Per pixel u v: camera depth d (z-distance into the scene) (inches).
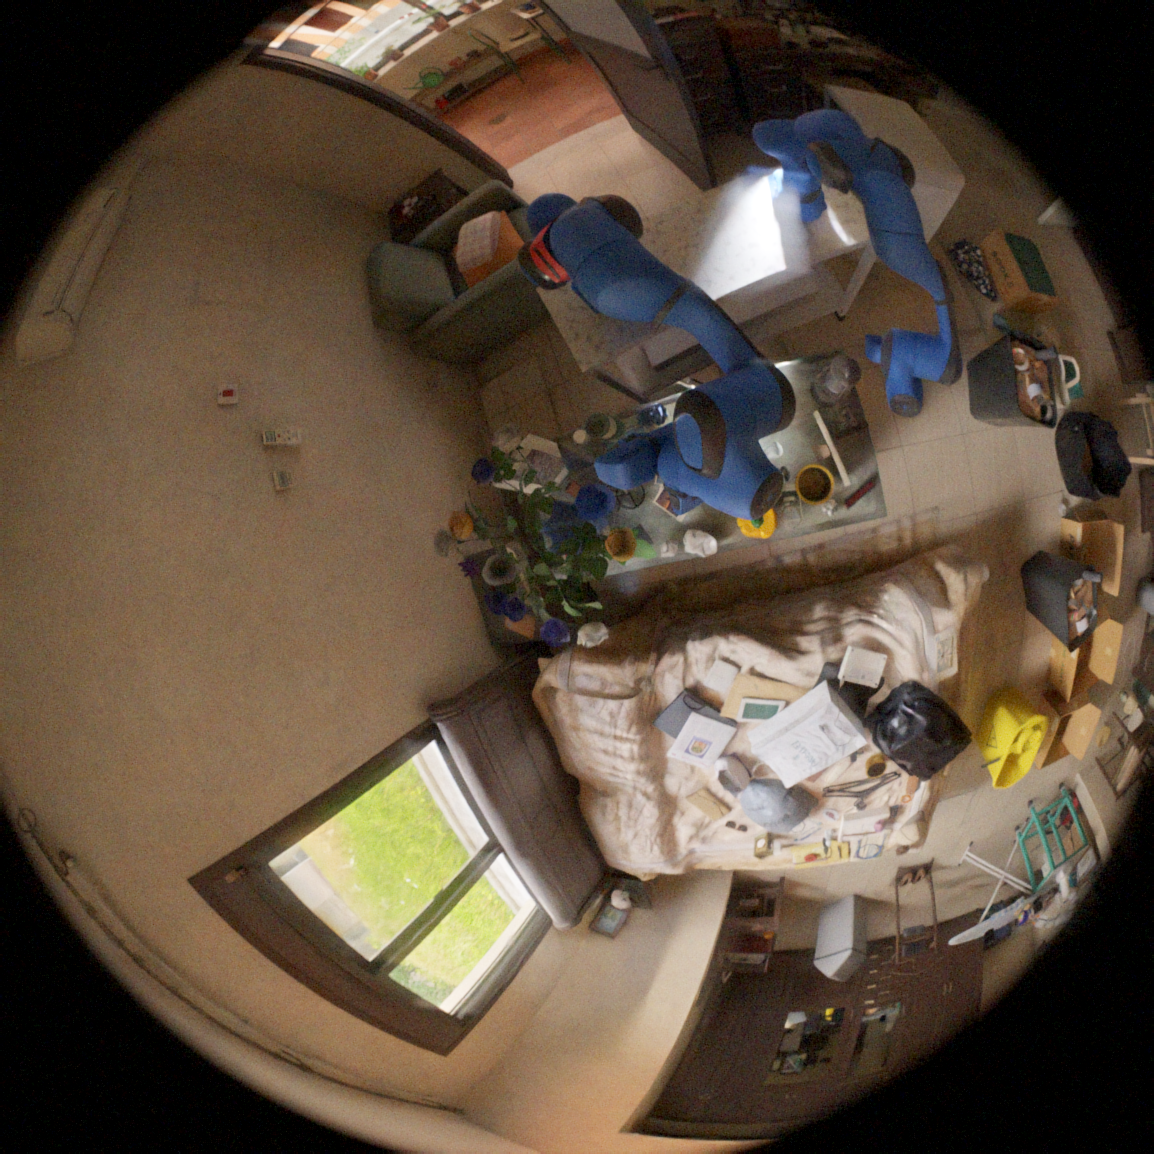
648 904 76.82
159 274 19.08
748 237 29.12
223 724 29.57
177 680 25.78
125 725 17.81
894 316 42.40
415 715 55.69
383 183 50.51
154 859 13.40
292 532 43.68
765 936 63.46
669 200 54.00
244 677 33.85
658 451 22.03
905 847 42.06
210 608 31.66
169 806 19.05
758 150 39.72
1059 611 25.05
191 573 29.97
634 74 22.26
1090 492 19.01
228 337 33.59
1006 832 37.02
